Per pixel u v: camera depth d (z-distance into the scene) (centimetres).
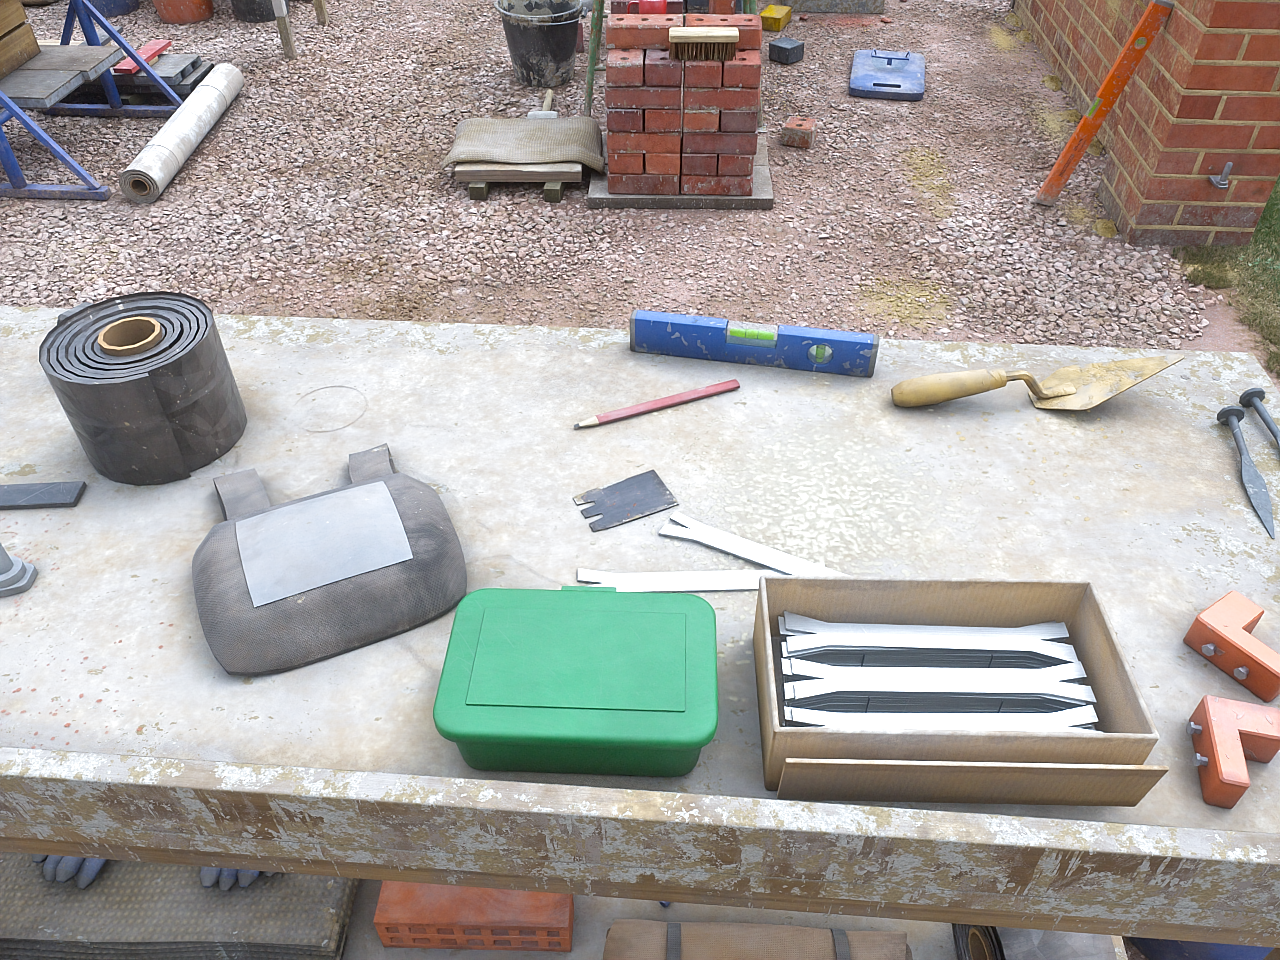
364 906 115.8
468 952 111.8
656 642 66.0
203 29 425.9
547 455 90.5
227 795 59.1
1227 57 244.2
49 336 86.0
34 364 102.0
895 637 69.7
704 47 269.2
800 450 90.7
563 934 108.7
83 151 334.3
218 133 342.2
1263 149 258.5
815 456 90.0
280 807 59.6
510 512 84.9
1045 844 55.7
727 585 78.1
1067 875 57.4
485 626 67.2
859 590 70.2
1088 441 91.3
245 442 92.3
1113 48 323.8
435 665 72.8
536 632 66.7
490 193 307.0
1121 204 284.7
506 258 277.9
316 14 426.7
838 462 89.3
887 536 82.3
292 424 94.2
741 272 270.0
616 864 60.9
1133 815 63.4
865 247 280.1
